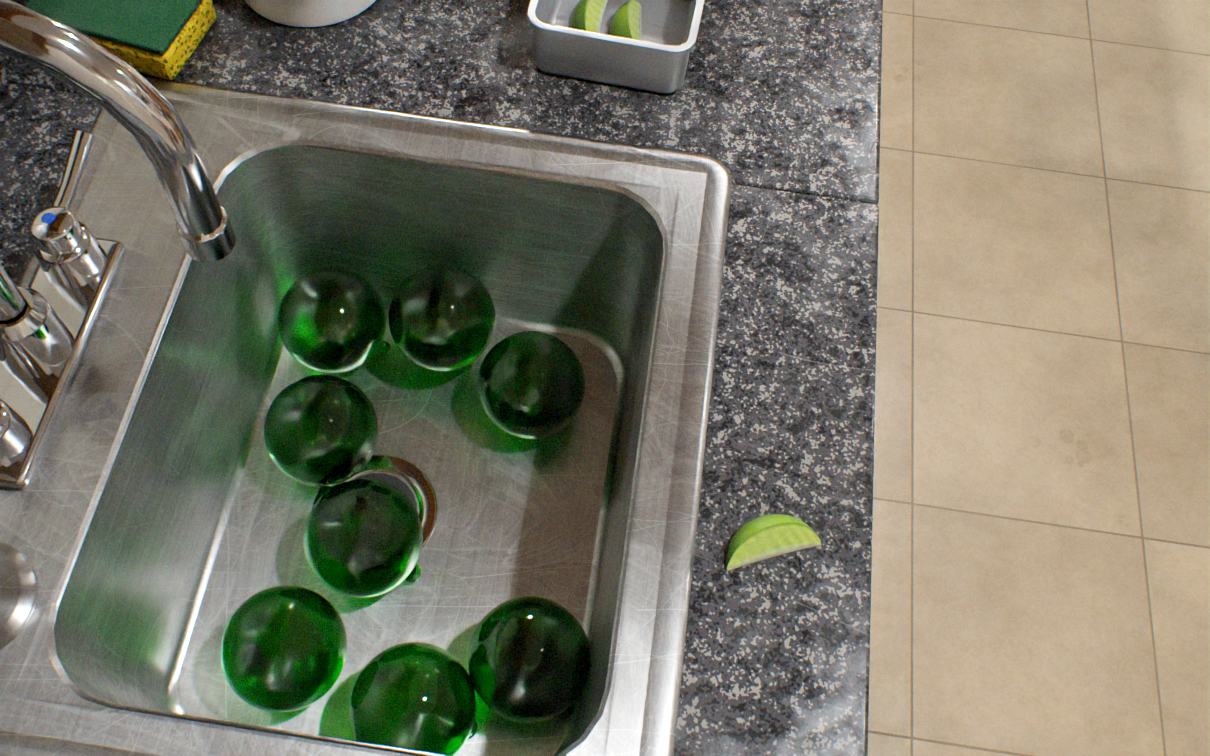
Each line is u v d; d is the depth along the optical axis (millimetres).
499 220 839
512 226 843
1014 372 1802
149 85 482
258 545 834
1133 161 2027
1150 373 1812
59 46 454
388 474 865
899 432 1741
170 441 750
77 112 808
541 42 817
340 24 861
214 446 820
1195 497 1709
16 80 820
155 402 724
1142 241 1940
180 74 829
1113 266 1912
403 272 906
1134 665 1578
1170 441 1753
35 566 643
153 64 810
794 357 734
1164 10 2220
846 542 674
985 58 2136
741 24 879
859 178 809
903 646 1577
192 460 786
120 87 469
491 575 830
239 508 847
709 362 726
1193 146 2051
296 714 776
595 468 876
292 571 825
